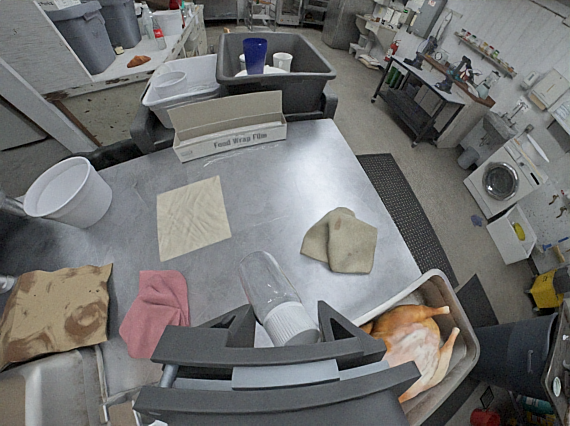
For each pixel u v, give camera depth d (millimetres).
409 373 55
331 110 655
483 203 2029
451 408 932
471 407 964
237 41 538
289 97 530
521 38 1218
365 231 436
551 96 1196
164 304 243
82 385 110
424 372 246
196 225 355
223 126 447
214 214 382
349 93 2392
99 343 165
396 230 523
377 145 1971
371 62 3117
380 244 487
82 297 167
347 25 2927
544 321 729
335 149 597
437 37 2026
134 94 600
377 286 432
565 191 1423
